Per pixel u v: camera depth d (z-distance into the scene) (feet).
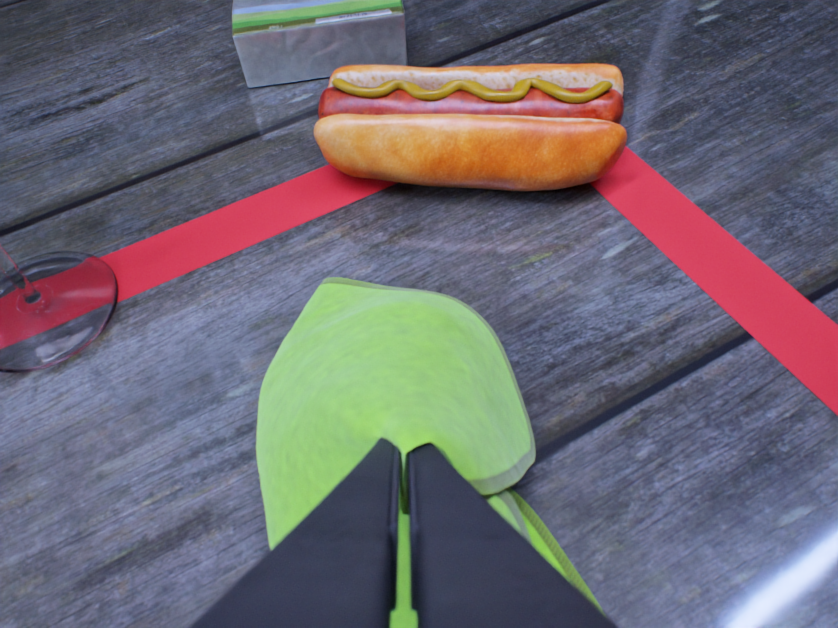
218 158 1.242
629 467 0.837
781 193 1.099
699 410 0.877
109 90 1.394
